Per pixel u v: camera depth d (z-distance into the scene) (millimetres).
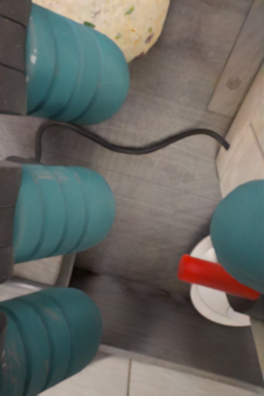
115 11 265
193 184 449
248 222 103
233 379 466
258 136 326
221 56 374
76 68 98
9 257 94
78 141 430
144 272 526
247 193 109
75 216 106
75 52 98
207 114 404
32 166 104
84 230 110
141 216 478
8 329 102
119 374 446
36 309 112
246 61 370
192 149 426
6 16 83
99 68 105
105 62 106
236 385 469
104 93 108
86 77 101
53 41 93
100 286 513
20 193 95
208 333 504
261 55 366
